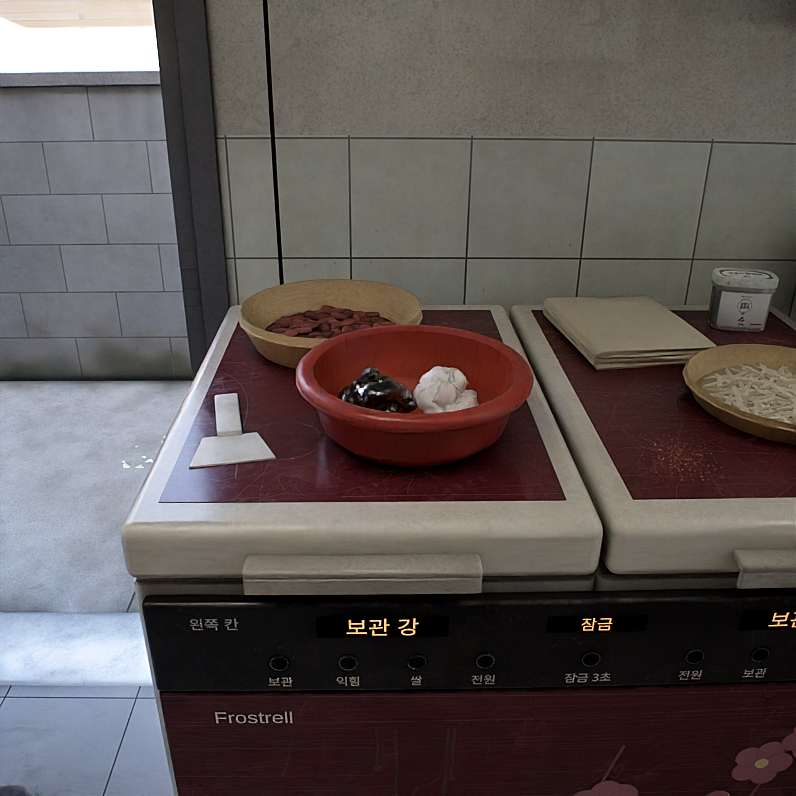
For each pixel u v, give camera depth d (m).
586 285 1.375
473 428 0.777
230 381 1.002
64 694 1.738
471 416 0.749
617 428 0.893
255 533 0.718
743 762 0.872
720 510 0.744
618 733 0.845
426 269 1.356
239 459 0.820
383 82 1.221
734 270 1.184
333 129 1.251
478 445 0.800
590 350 1.051
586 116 1.250
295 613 0.755
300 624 0.761
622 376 1.024
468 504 0.752
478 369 0.931
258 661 0.782
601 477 0.800
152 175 2.905
